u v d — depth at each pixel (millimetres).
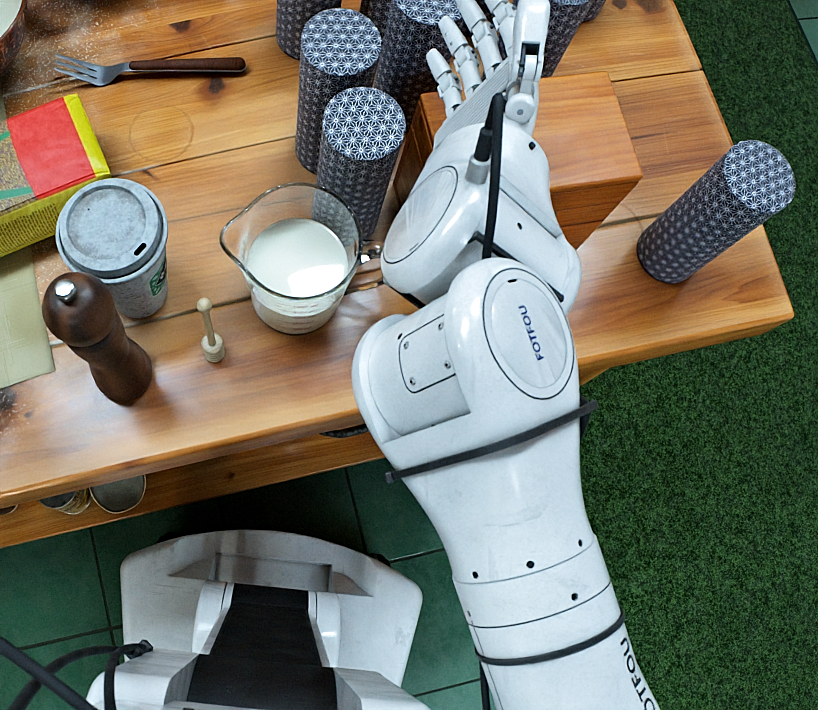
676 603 1461
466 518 319
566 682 306
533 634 308
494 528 309
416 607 1097
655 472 1494
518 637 313
